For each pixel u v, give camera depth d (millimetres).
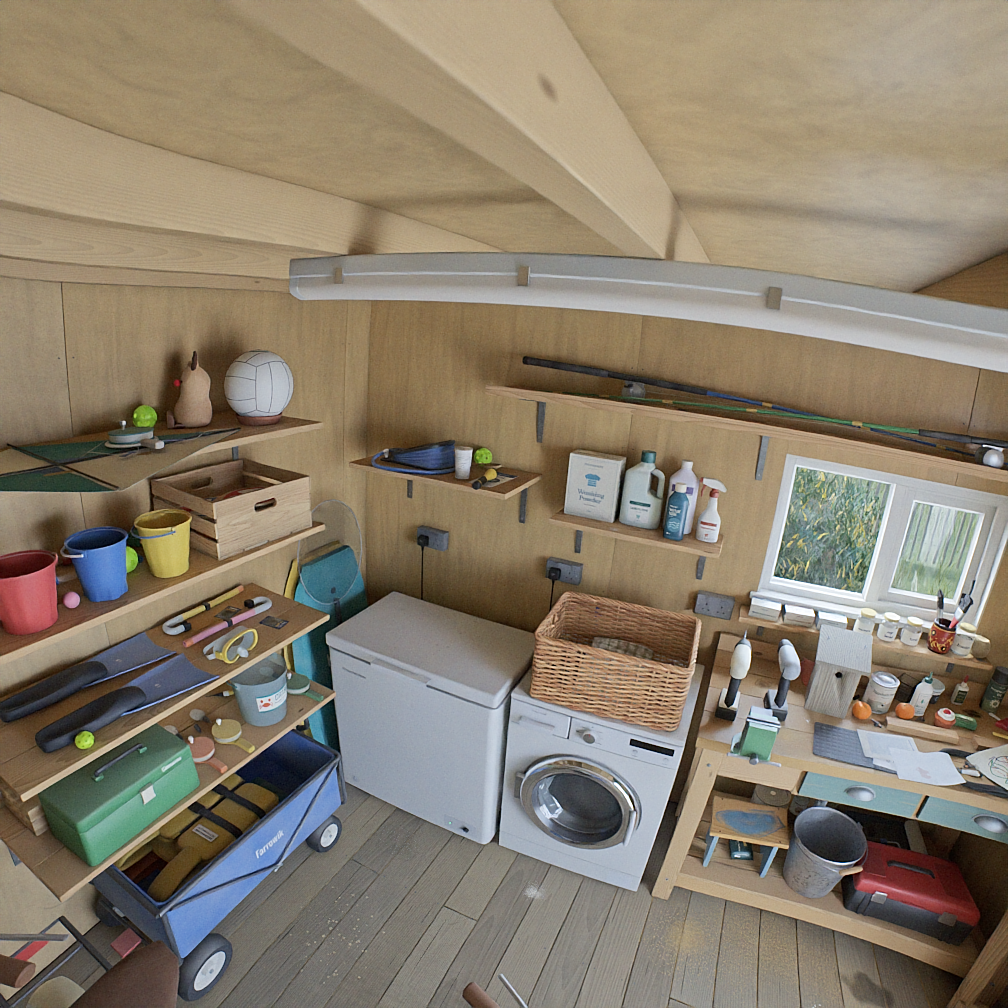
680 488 1878
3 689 1162
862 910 1555
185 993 1257
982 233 518
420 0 162
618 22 266
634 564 2190
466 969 1511
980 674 1720
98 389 1313
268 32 285
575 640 2107
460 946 1593
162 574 1272
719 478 1986
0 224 677
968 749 1456
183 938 1239
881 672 1722
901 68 262
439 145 524
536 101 261
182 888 1223
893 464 1725
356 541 2633
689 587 2122
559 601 1985
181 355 1559
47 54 310
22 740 1043
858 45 249
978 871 1679
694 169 527
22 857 1077
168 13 265
